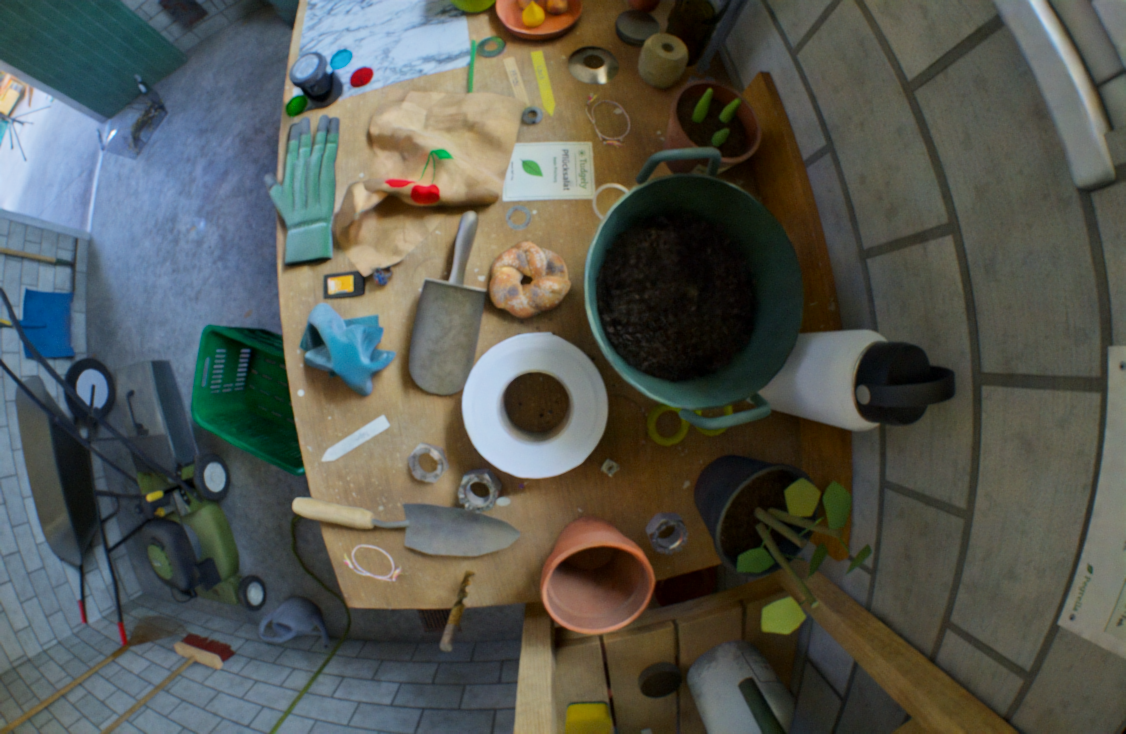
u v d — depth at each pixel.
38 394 0.824
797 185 0.386
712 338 0.386
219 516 1.221
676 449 0.461
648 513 0.458
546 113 0.477
